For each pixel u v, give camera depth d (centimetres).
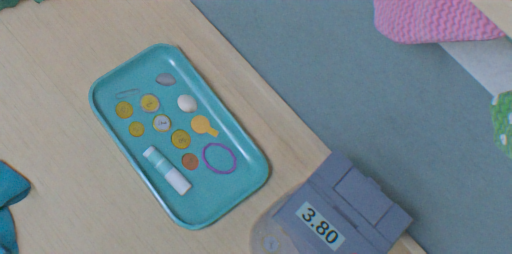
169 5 106.7
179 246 95.3
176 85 103.8
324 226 81.4
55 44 105.5
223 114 101.3
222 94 104.5
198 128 101.2
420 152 84.0
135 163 96.8
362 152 92.4
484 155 76.6
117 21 107.9
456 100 75.6
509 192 76.6
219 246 95.7
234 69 102.1
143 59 104.4
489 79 70.9
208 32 102.7
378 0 65.7
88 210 96.2
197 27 103.9
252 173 99.3
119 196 97.3
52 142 99.6
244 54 101.5
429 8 59.4
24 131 99.9
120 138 99.8
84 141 100.0
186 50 106.8
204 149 99.9
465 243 86.2
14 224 94.7
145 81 103.7
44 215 95.5
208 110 102.6
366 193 83.5
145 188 98.0
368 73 83.9
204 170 99.1
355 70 85.3
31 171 97.7
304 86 94.6
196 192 97.8
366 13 79.1
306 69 92.4
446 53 73.4
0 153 98.4
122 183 98.1
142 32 107.5
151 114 101.7
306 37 89.1
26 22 106.6
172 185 97.0
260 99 101.0
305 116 97.9
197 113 102.3
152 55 104.9
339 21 83.1
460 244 87.0
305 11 86.7
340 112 91.6
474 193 80.7
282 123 99.8
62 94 102.5
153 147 98.3
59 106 101.8
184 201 97.1
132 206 96.9
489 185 78.3
